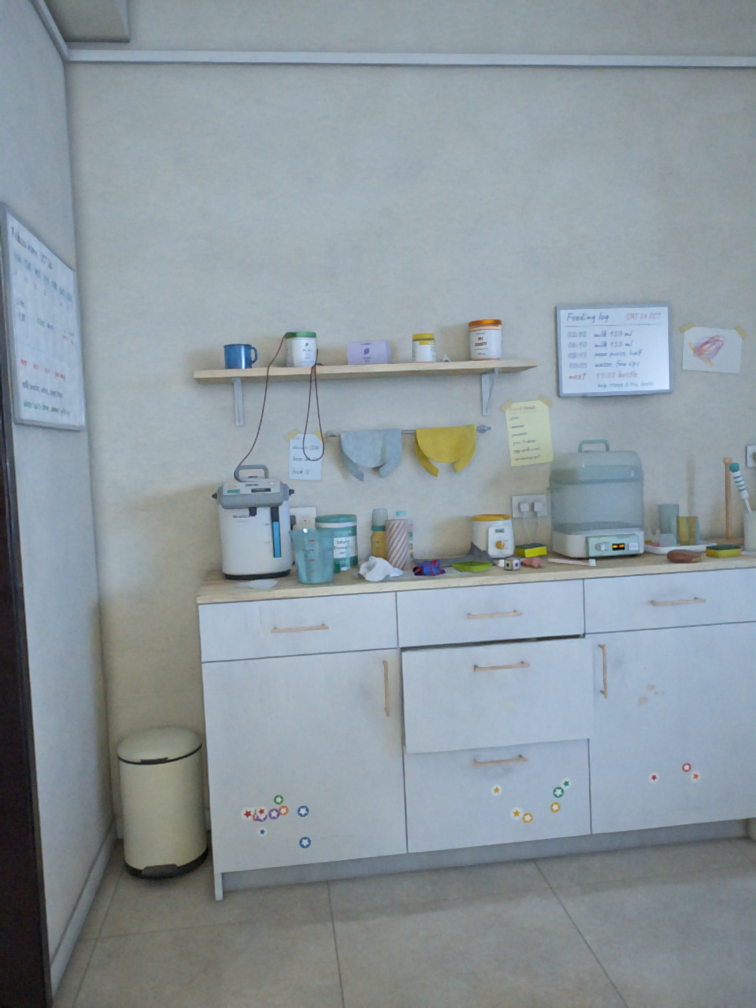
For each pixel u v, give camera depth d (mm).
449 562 2529
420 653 2229
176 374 2628
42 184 2204
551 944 2007
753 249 2836
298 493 2693
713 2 2775
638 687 2367
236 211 2624
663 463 2837
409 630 2278
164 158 2590
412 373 2622
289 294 2657
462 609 2293
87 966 2007
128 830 2431
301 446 2685
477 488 2764
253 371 2459
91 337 2591
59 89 2457
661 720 2380
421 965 1949
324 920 2154
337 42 2635
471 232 2717
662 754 2386
